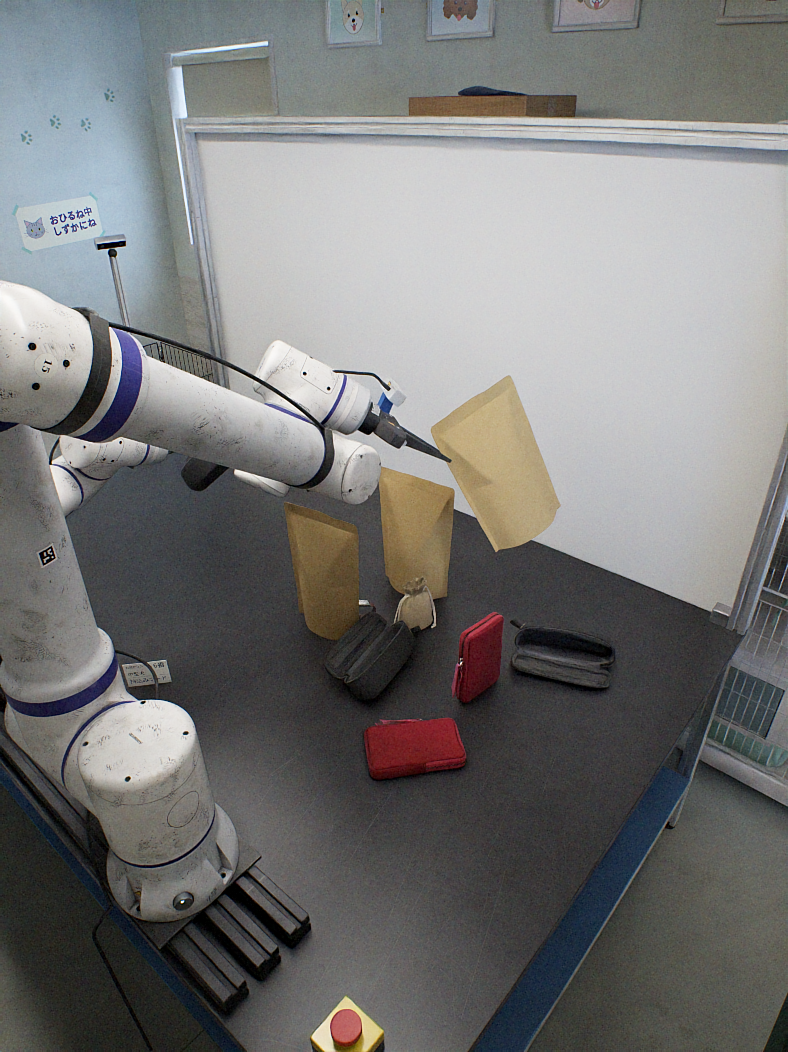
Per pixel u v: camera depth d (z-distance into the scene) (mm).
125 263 3771
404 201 1735
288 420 990
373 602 1705
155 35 3328
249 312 2318
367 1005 947
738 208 1259
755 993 1588
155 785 887
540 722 1373
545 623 1535
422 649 1560
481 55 2289
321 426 1049
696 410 1470
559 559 1841
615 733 1344
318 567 1523
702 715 1736
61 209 3426
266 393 1207
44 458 847
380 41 2513
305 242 2017
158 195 3772
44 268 3468
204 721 1393
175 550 1916
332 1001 952
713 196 1278
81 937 1739
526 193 1517
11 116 3117
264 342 2331
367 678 1400
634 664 1503
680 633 1583
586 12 2012
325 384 1212
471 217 1631
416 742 1300
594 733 1346
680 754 2188
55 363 651
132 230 3735
